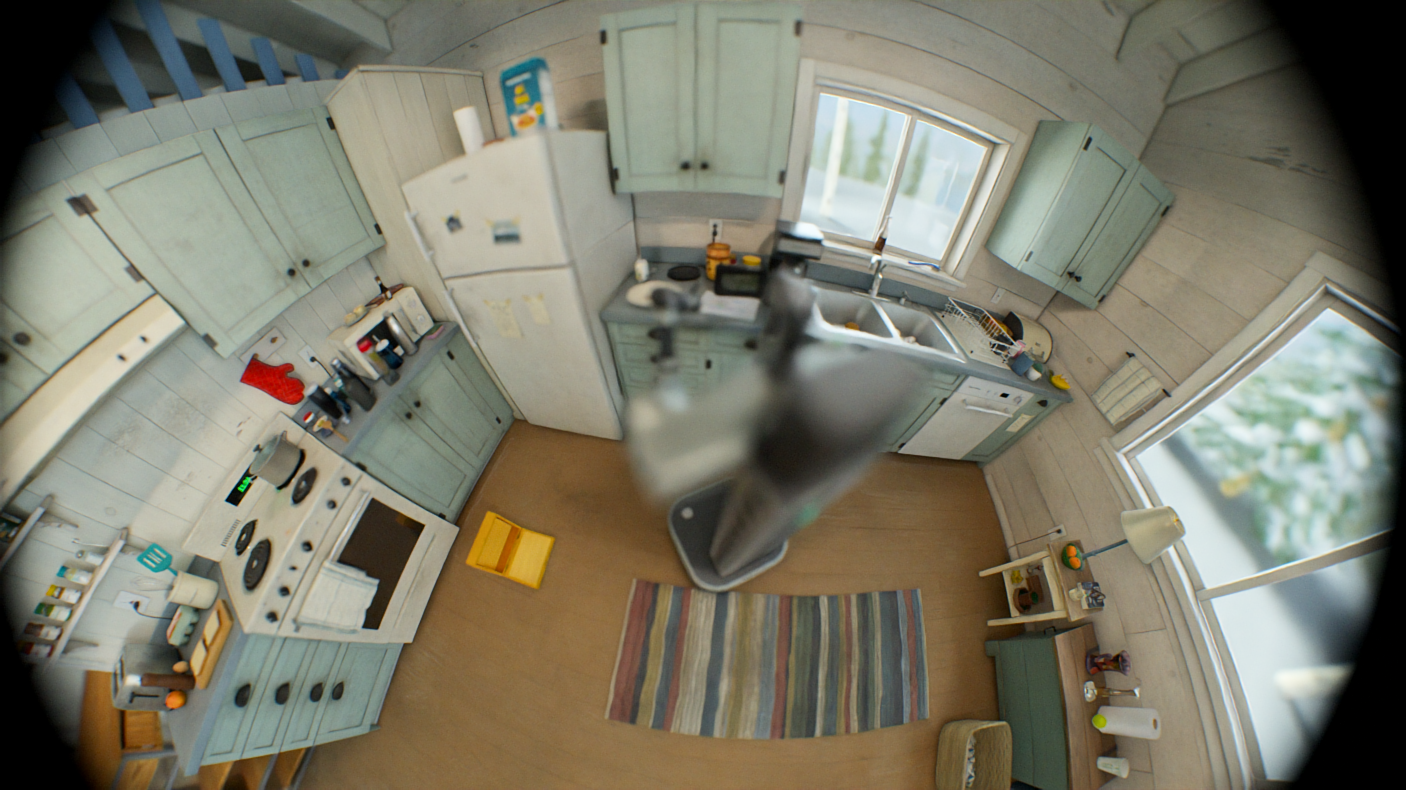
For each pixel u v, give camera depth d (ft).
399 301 3.126
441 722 2.087
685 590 4.012
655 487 1.160
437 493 3.951
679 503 4.198
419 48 1.637
